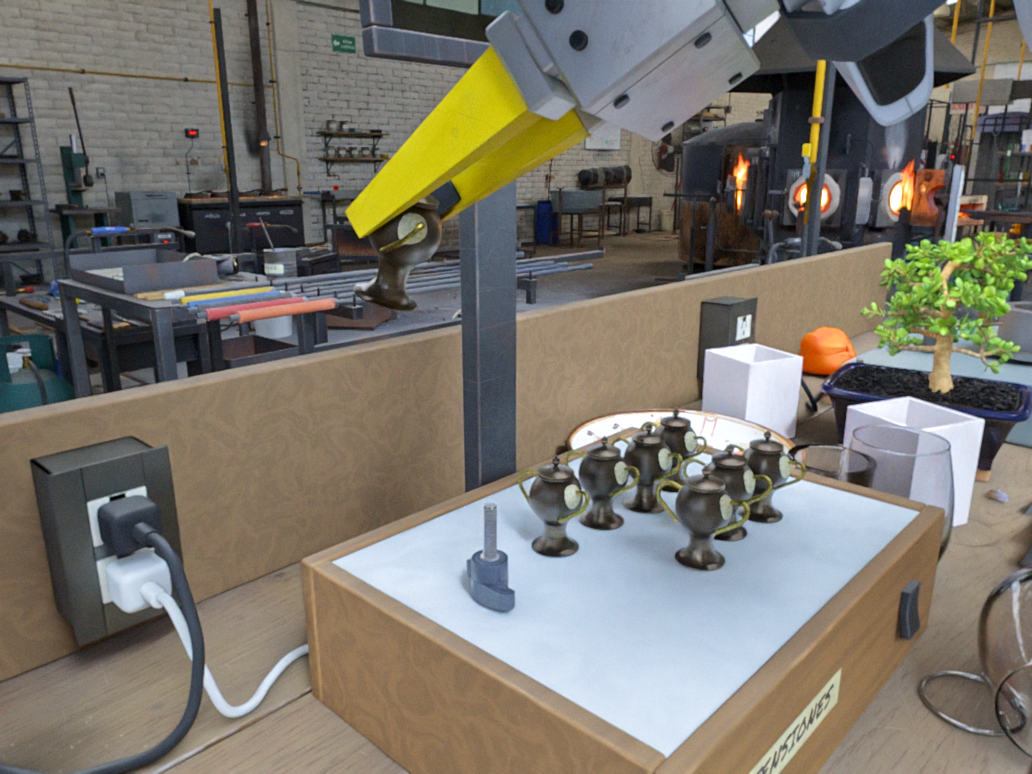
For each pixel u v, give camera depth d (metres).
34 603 0.507
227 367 3.593
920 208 5.655
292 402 0.621
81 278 2.647
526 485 0.579
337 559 0.470
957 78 5.705
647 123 0.315
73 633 0.529
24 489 0.490
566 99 0.282
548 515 0.463
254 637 0.551
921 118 5.605
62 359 3.526
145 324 3.391
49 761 0.436
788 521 0.520
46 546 0.503
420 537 0.498
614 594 0.431
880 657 0.478
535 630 0.398
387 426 0.697
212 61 8.355
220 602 0.595
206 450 0.575
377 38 0.433
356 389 0.664
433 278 2.253
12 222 7.295
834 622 0.400
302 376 0.623
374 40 0.433
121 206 7.650
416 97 10.384
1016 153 10.154
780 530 0.507
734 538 0.493
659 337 0.999
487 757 0.374
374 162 10.081
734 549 0.482
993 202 8.983
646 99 0.286
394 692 0.421
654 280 8.387
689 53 0.264
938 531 0.528
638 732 0.326
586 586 0.440
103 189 7.807
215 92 8.443
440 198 0.364
